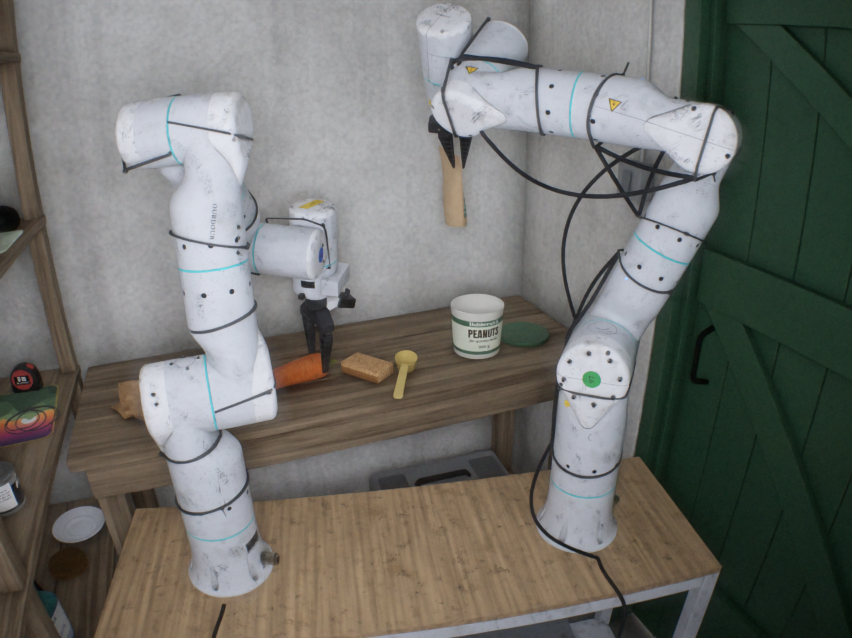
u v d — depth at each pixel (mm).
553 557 1071
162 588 997
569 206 1581
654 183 1262
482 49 968
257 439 1258
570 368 954
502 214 1785
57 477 1566
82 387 1479
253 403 894
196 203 789
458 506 1212
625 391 935
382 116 1551
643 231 931
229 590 988
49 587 1287
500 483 1276
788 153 1005
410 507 1212
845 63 851
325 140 1521
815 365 1022
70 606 1240
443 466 1800
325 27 1416
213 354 872
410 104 1566
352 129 1536
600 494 1045
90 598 1269
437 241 1740
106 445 1165
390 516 1188
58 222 1348
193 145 784
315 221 1191
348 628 933
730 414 1248
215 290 831
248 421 914
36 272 1321
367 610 968
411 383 1398
